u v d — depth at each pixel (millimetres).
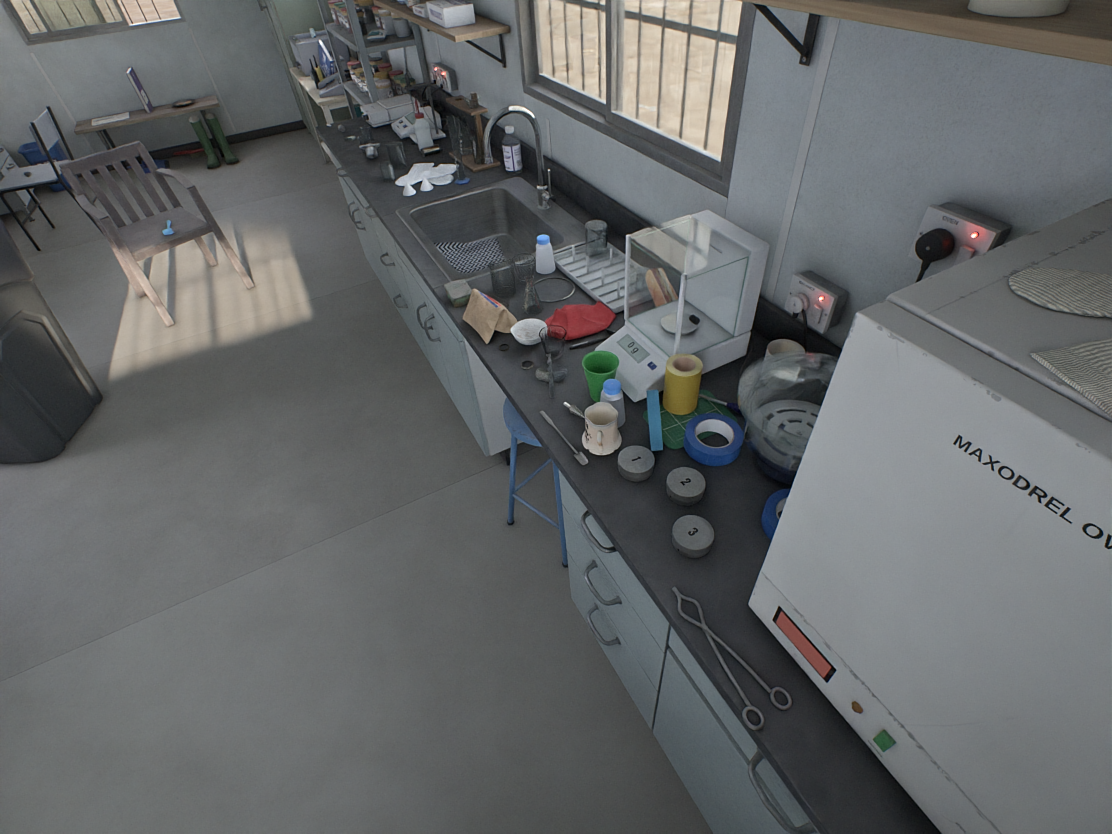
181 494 2348
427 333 2115
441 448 2440
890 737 715
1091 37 561
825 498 652
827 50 1037
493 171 2365
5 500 2387
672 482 1100
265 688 1757
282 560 2086
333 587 1993
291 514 2236
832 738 797
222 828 1501
